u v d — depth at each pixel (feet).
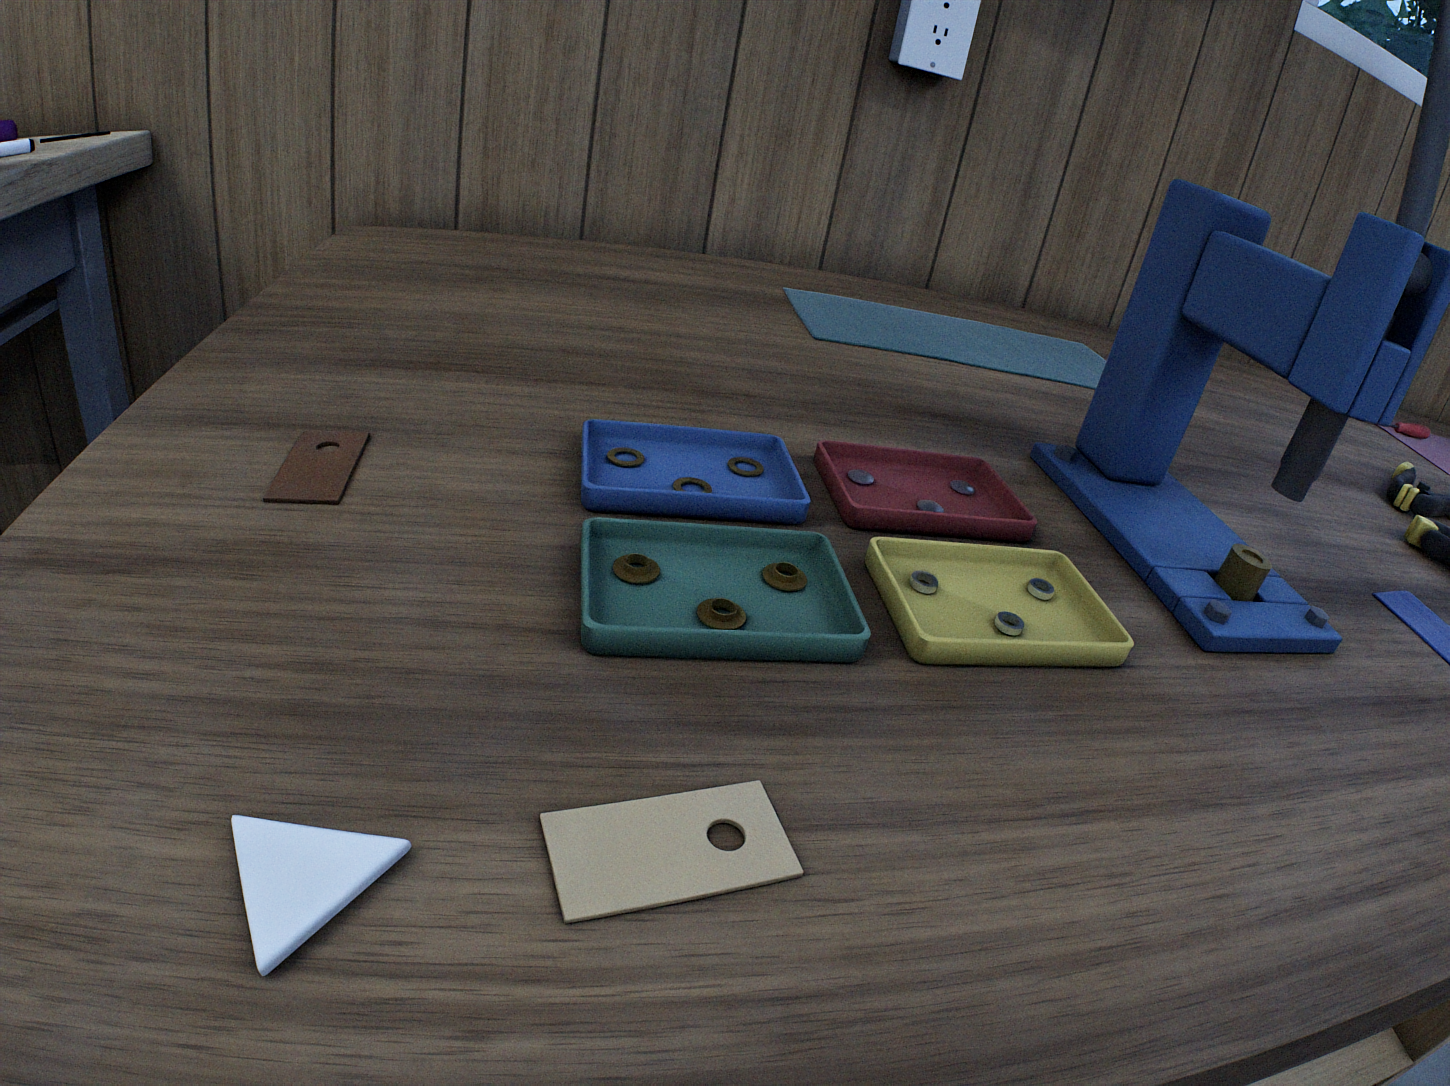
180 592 0.892
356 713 0.798
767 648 0.965
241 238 2.519
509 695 0.862
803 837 0.771
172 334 2.666
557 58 2.363
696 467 1.354
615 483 1.263
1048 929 0.716
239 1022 0.516
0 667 0.728
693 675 0.941
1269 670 1.164
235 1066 0.488
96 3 1.921
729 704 0.911
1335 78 2.600
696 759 0.834
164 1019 0.499
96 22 1.958
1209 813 0.876
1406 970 0.698
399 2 2.164
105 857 0.593
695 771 0.820
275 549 0.996
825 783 0.835
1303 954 0.712
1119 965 0.688
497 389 1.517
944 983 0.656
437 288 2.009
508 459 1.293
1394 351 0.962
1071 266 3.044
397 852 0.658
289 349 1.548
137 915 0.560
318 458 1.187
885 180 2.761
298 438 1.246
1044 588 1.214
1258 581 1.248
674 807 0.766
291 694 0.800
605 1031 0.578
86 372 2.396
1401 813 0.918
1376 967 0.700
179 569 0.926
